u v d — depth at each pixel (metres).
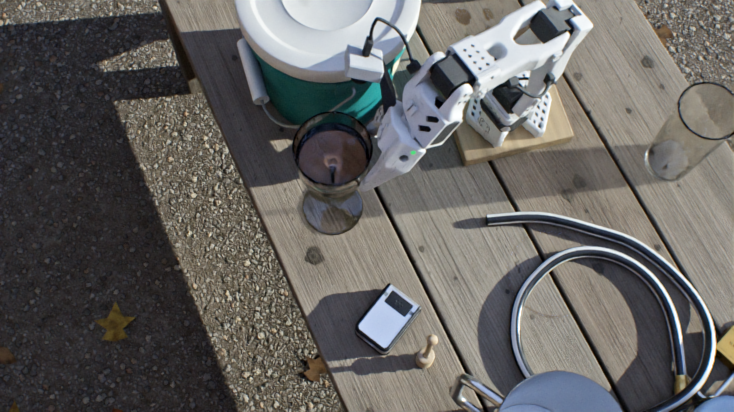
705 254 1.114
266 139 1.153
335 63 0.968
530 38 0.971
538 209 1.129
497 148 1.137
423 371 1.054
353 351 1.060
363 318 1.047
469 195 1.134
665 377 1.059
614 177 1.148
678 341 1.059
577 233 1.119
